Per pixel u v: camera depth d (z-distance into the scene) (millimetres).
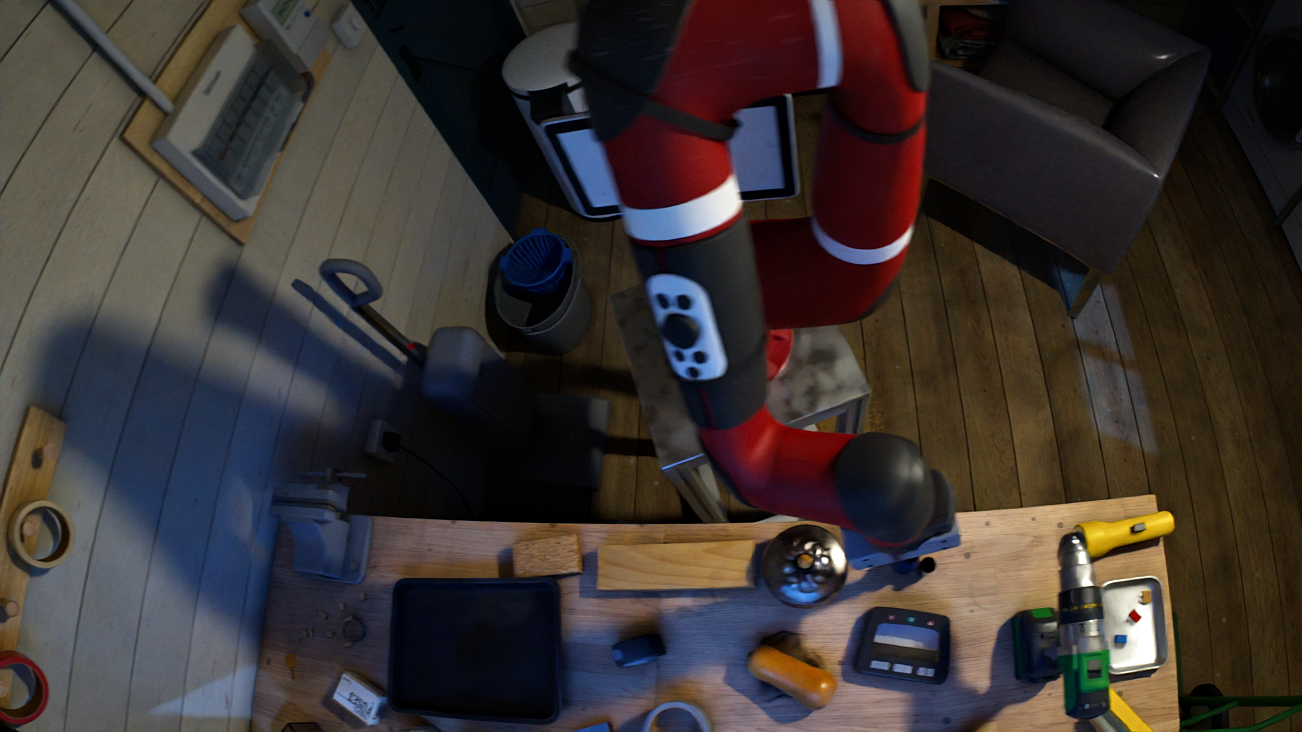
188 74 949
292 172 1274
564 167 700
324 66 1335
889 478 523
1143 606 769
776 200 2343
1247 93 1825
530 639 977
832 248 638
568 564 991
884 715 813
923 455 1827
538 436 2054
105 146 806
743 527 983
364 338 1527
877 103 420
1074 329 1867
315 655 1044
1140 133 1349
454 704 953
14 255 657
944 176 1840
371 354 1552
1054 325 1886
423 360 1580
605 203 755
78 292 772
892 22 362
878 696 827
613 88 390
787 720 843
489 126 2361
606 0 374
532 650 968
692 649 920
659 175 429
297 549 1064
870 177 506
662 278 480
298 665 1042
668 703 849
